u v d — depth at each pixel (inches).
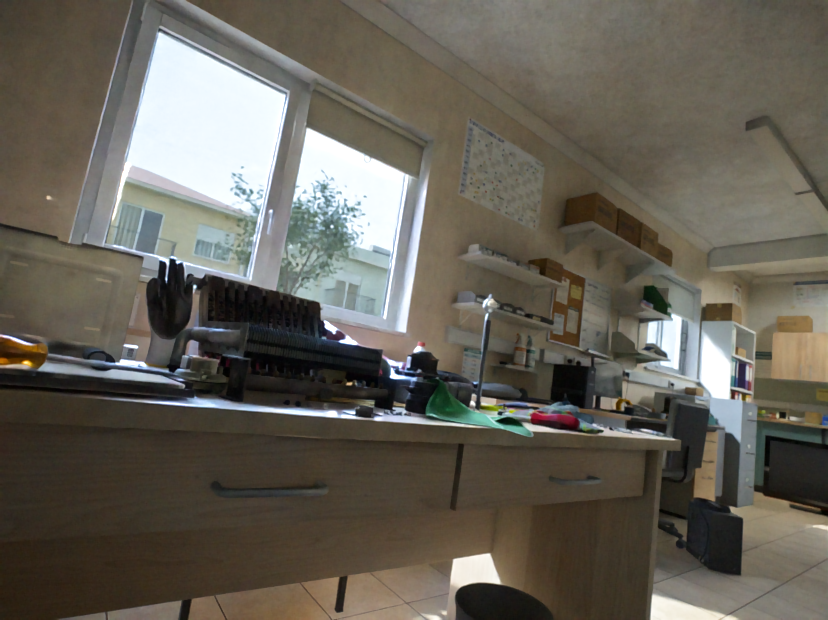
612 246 149.13
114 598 32.37
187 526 19.31
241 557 37.66
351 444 24.09
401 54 106.37
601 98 120.29
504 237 126.70
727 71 104.26
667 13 91.40
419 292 108.01
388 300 108.22
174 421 17.38
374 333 100.13
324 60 94.12
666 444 40.47
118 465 17.91
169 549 34.53
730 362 195.05
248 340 26.66
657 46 100.11
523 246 131.60
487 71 116.57
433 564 77.77
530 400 110.30
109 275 29.36
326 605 59.31
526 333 131.52
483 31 103.38
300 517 22.30
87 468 17.31
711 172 148.30
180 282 38.46
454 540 51.42
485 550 54.25
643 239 152.23
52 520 16.64
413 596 65.31
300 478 22.37
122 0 72.36
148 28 77.77
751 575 94.67
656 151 141.10
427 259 109.73
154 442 18.68
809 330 219.23
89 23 69.63
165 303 38.07
